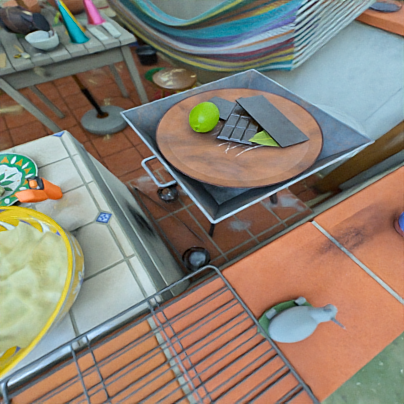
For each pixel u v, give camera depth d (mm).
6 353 222
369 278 261
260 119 362
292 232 295
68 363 202
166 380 213
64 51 891
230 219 695
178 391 209
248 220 692
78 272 237
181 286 449
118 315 222
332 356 221
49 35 877
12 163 396
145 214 714
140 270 299
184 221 696
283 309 237
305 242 286
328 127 379
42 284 264
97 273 300
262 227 678
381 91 809
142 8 1246
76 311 273
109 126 1561
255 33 834
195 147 359
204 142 364
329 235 294
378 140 797
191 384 191
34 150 429
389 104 813
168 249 648
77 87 1953
